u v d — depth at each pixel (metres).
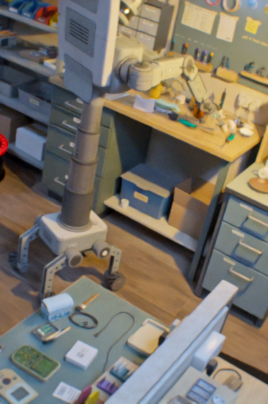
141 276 3.514
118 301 2.133
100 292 2.157
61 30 2.667
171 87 3.475
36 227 3.215
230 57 3.484
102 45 2.417
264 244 3.040
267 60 3.362
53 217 3.158
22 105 4.109
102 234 3.170
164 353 1.535
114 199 3.873
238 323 3.306
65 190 3.017
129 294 3.349
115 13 2.330
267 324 3.343
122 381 1.655
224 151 3.108
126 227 3.937
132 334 1.999
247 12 3.322
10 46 4.105
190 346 1.661
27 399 1.665
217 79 3.605
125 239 3.815
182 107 3.546
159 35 3.577
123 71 2.499
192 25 3.545
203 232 3.387
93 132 2.824
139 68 2.447
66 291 2.125
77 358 1.824
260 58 3.381
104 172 3.660
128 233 3.881
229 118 3.542
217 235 3.206
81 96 2.667
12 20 4.332
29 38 4.331
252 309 3.230
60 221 3.115
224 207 3.117
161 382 1.523
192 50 3.608
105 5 2.320
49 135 3.780
